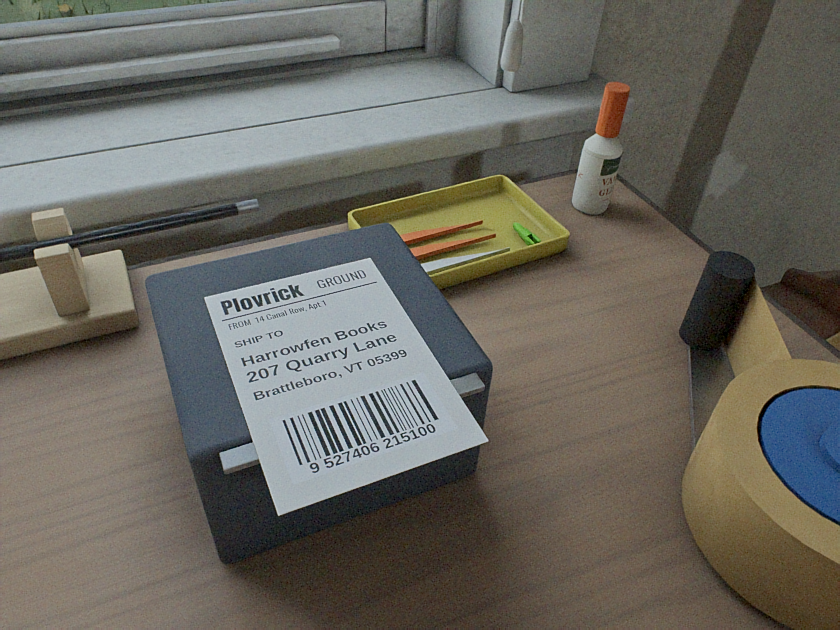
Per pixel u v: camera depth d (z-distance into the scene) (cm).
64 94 52.3
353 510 29.5
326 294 29.7
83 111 51.3
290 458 23.3
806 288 67.2
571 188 51.6
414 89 56.4
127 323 38.1
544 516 30.7
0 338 35.6
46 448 32.3
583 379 37.0
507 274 43.5
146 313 39.5
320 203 55.6
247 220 53.8
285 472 22.9
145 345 37.6
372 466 23.2
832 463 26.6
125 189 43.7
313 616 26.9
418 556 29.0
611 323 40.5
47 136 48.2
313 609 27.1
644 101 65.7
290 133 50.0
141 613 26.7
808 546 24.1
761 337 34.1
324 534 29.6
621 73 62.3
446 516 30.5
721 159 76.1
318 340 27.6
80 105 51.9
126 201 44.0
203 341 27.4
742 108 72.2
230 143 48.5
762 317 34.2
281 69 57.4
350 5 56.8
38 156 46.2
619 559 29.3
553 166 63.9
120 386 35.3
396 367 26.7
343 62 59.0
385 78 57.8
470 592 27.9
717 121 71.9
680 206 78.4
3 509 29.8
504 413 35.0
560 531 30.1
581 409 35.4
